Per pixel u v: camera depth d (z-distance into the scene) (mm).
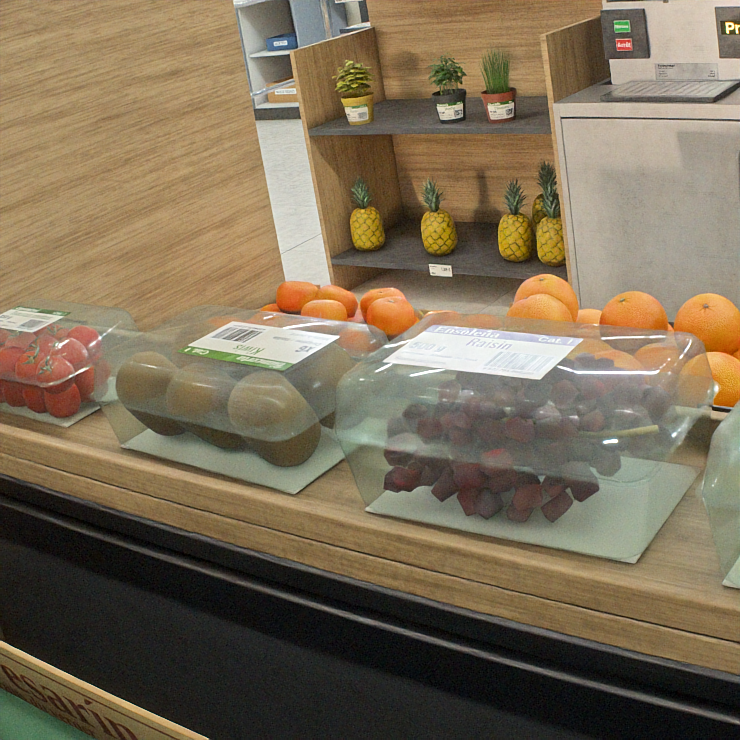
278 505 636
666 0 2976
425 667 904
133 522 1102
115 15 1417
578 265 3318
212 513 679
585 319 1405
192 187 1571
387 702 954
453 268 3748
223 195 1622
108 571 1141
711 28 3039
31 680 762
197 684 1130
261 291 1710
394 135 4254
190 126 1553
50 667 723
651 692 786
